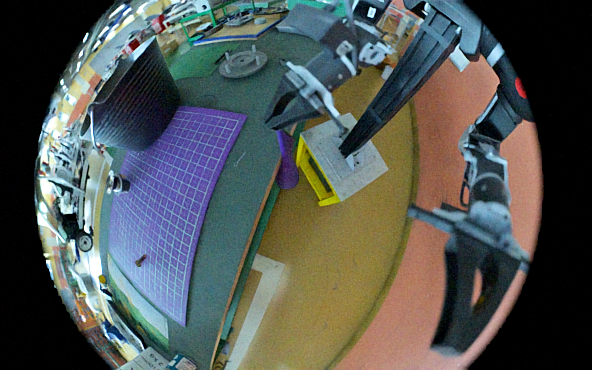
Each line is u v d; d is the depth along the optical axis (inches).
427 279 21.76
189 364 5.87
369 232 40.96
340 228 41.25
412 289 24.85
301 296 37.35
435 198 29.89
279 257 39.68
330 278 38.45
